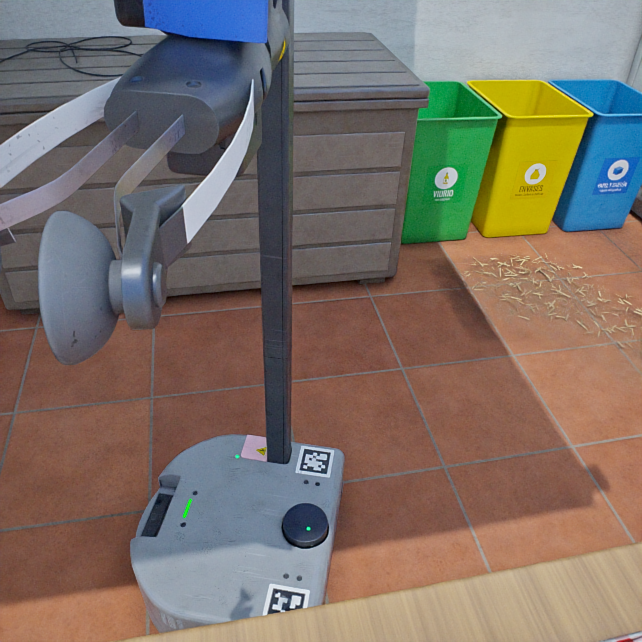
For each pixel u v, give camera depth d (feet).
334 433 4.248
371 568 3.460
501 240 6.440
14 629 3.091
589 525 3.731
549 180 6.114
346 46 5.276
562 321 5.368
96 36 5.465
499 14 6.085
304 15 5.724
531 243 6.418
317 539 2.971
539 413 4.474
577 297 5.669
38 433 4.132
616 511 3.818
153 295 0.495
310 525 3.027
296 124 4.506
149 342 4.925
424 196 5.938
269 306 2.686
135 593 3.282
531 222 6.435
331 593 3.333
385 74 4.662
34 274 4.828
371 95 4.434
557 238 6.527
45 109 4.024
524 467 4.074
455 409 4.475
